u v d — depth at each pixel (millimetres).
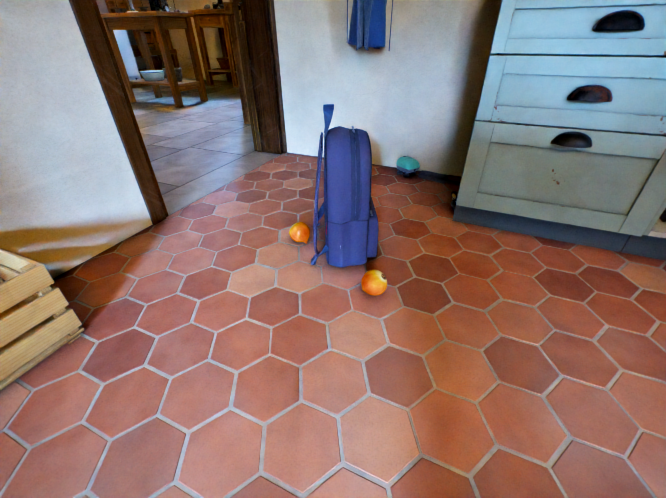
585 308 886
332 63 1664
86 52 959
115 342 804
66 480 556
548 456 580
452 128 1588
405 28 1455
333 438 610
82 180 1028
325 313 880
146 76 3411
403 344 790
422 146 1692
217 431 623
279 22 1668
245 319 866
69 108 953
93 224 1089
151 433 620
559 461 573
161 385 705
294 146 2016
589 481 548
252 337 814
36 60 861
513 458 579
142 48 3558
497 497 531
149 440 610
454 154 1647
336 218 933
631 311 875
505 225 1221
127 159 1145
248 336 816
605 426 623
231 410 658
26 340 712
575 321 847
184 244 1173
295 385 701
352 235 980
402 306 901
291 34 1674
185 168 1831
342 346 787
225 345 793
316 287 969
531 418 637
